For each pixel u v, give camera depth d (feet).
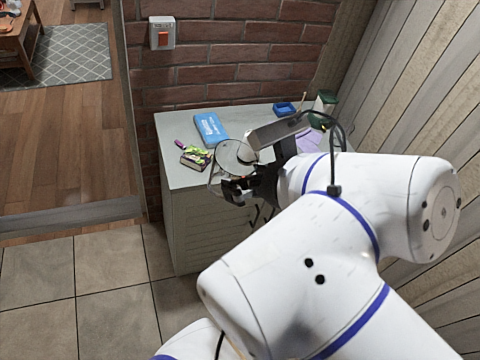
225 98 4.054
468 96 2.644
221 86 3.859
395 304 0.690
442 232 0.809
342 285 0.697
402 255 0.813
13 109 7.264
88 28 10.418
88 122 7.345
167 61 3.339
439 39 2.815
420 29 2.994
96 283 4.948
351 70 4.190
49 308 4.543
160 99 3.725
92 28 10.451
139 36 2.998
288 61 3.867
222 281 0.716
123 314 4.708
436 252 0.804
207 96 3.918
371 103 3.938
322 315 0.677
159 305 4.903
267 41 3.533
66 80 8.281
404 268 3.761
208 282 0.735
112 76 8.671
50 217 5.552
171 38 2.982
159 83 3.533
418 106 3.223
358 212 0.811
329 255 0.743
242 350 0.762
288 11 3.271
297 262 0.726
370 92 3.916
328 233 0.772
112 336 4.462
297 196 1.140
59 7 11.338
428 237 0.764
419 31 3.010
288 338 0.674
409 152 3.460
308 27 3.519
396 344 0.619
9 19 7.445
